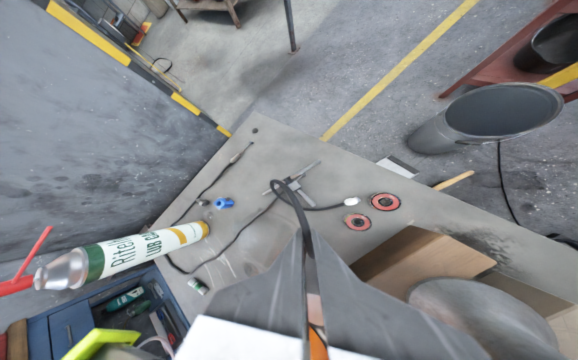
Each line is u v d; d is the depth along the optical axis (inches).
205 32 70.93
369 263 5.97
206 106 62.41
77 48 20.33
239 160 10.52
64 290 37.64
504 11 29.27
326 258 2.31
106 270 5.34
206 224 10.65
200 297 10.14
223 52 63.13
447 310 3.97
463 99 22.85
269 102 49.35
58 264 4.66
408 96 33.69
